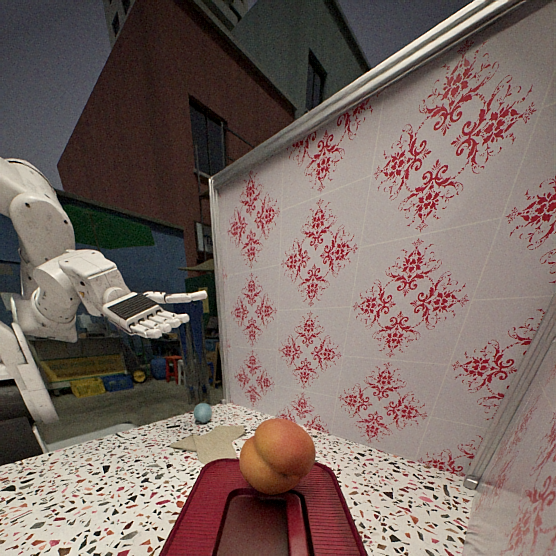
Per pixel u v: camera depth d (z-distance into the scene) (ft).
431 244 1.304
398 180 1.312
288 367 2.246
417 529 1.168
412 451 1.724
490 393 1.336
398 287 1.467
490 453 1.374
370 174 1.385
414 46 1.087
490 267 1.185
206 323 22.061
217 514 0.834
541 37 0.910
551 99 0.936
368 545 1.087
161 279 20.711
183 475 1.601
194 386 10.183
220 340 2.708
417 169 1.249
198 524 0.791
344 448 1.926
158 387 13.915
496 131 1.046
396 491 1.432
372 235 1.472
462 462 1.535
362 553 0.678
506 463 0.955
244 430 2.131
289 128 1.540
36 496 1.417
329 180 1.534
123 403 11.150
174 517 1.254
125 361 14.664
